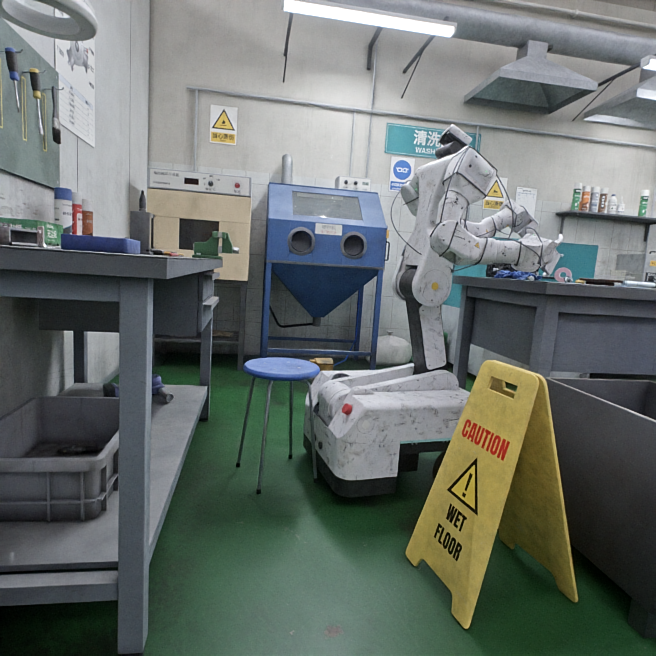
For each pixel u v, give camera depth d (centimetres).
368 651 100.8
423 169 184.3
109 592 91.7
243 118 380.2
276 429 231.0
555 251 166.0
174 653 96.9
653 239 457.3
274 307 407.2
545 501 120.9
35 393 193.3
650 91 365.6
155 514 113.9
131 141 322.8
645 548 108.6
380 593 119.1
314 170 395.4
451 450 130.1
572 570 118.2
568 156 430.2
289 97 383.5
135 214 147.1
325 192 363.5
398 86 396.3
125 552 90.5
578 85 355.5
